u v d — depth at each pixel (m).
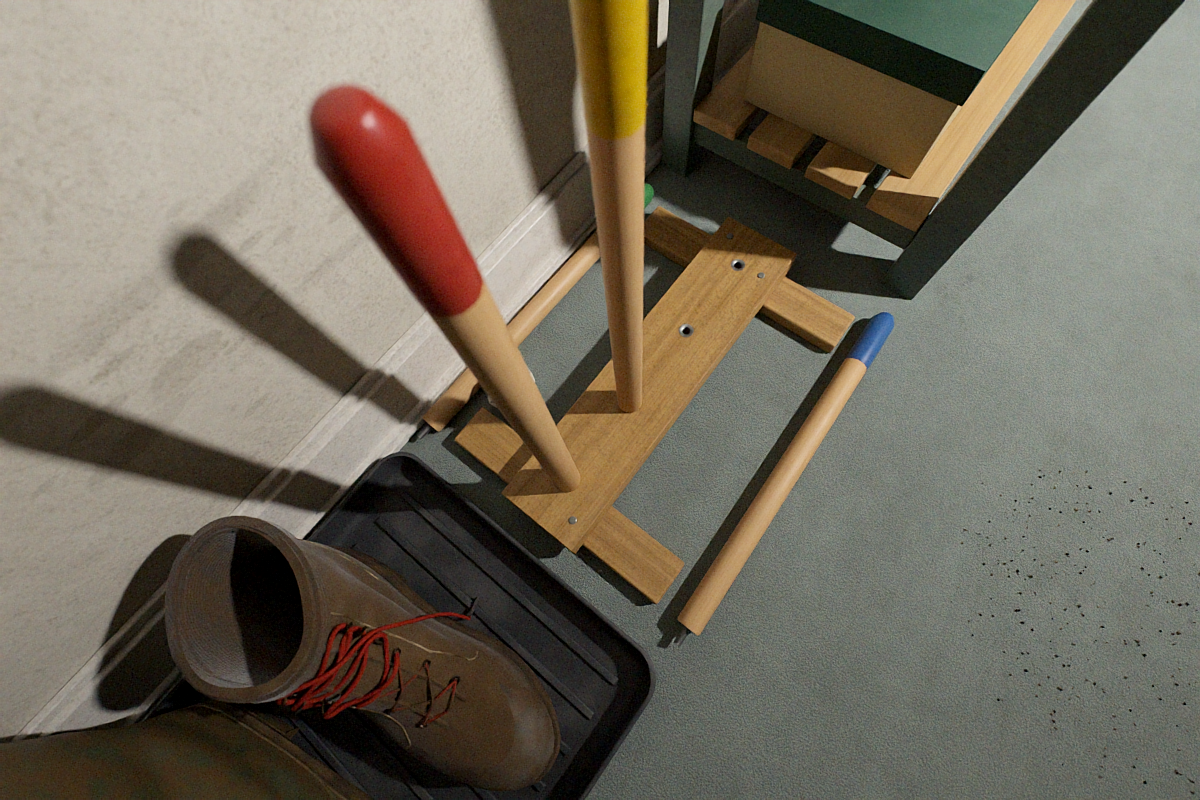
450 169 0.429
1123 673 0.447
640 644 0.480
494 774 0.383
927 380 0.549
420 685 0.385
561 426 0.510
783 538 0.504
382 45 0.326
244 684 0.314
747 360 0.571
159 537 0.402
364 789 0.450
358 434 0.507
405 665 0.378
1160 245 0.585
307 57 0.296
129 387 0.320
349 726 0.470
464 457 0.555
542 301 0.587
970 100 0.548
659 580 0.481
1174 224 0.593
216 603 0.372
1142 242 0.588
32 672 0.379
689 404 0.558
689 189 0.657
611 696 0.464
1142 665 0.448
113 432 0.327
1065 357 0.548
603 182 0.228
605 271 0.296
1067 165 0.631
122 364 0.309
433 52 0.357
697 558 0.503
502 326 0.212
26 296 0.255
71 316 0.275
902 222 0.514
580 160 0.559
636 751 0.451
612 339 0.375
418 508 0.531
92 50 0.226
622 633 0.455
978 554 0.487
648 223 0.622
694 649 0.476
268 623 0.400
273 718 0.465
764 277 0.553
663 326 0.541
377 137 0.119
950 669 0.457
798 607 0.482
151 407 0.338
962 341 0.562
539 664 0.473
